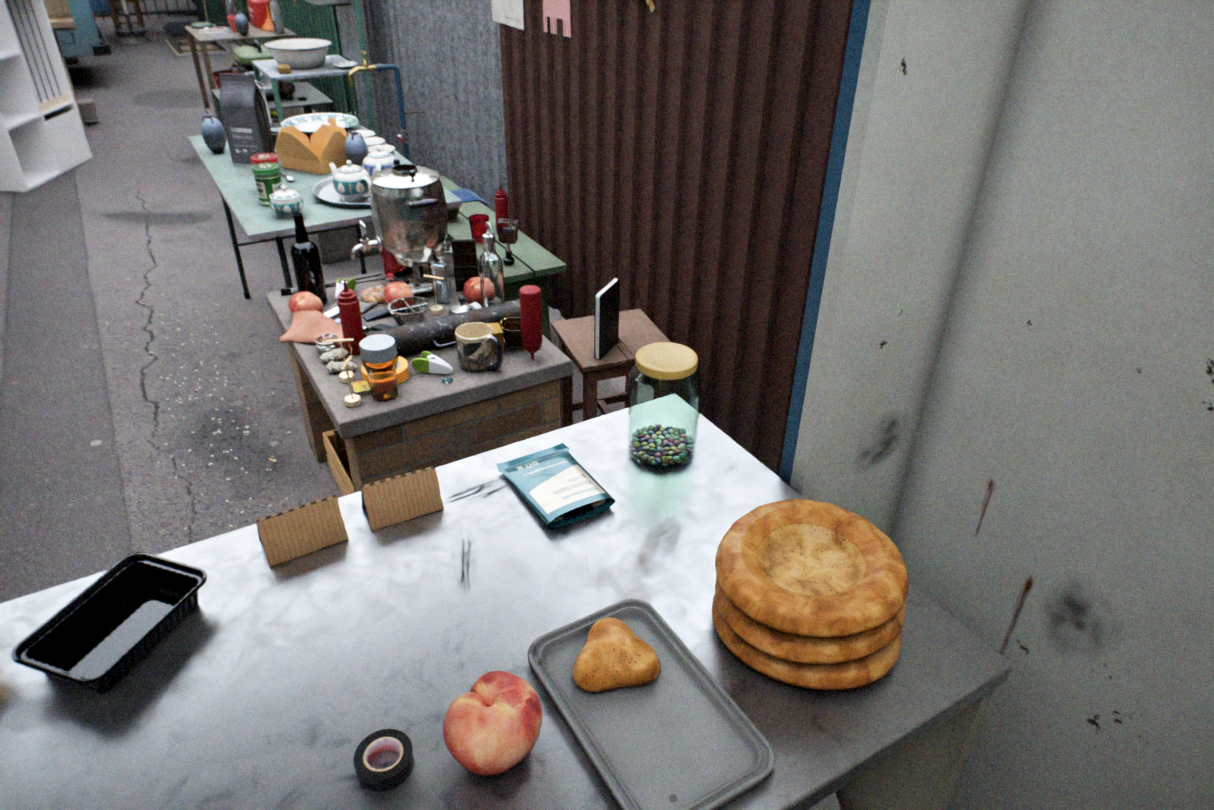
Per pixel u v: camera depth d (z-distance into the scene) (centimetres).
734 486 116.6
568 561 103.0
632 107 268.4
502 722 74.8
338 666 88.6
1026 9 93.7
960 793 137.9
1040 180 97.9
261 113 305.7
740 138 229.2
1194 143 83.0
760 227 231.8
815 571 90.2
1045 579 112.1
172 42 946.7
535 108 329.3
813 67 199.4
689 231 259.0
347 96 503.9
